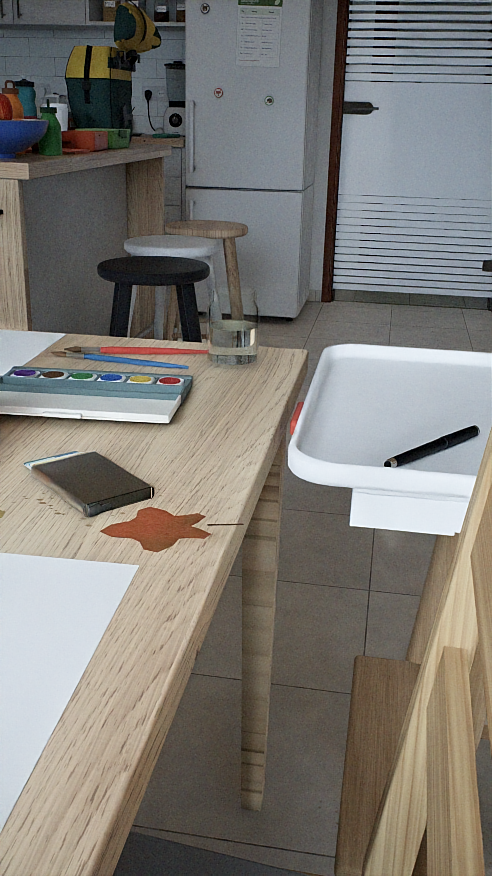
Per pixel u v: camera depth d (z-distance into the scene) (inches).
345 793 39.40
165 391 38.13
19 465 30.61
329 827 53.70
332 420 34.77
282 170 169.24
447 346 166.31
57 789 16.15
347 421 34.70
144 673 19.52
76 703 18.49
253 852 51.75
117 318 91.37
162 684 19.17
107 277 90.53
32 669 19.52
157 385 38.08
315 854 51.72
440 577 46.26
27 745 17.20
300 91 163.71
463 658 24.05
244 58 163.32
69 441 32.91
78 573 23.58
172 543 25.34
